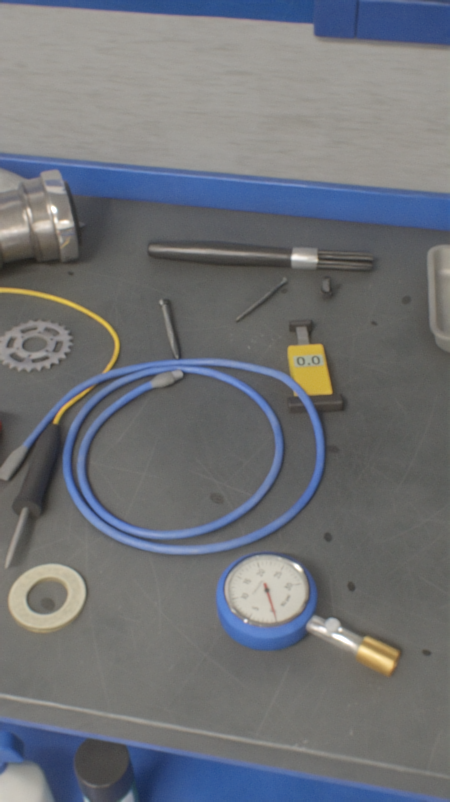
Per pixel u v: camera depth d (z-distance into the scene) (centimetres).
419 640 66.6
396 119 93.6
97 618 68.4
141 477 77.5
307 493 75.1
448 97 91.0
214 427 81.2
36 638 67.4
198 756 70.3
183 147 100.7
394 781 61.7
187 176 101.5
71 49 95.1
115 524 73.5
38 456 76.9
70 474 77.1
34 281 95.6
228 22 89.9
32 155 105.2
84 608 69.0
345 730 62.1
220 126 98.0
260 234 100.4
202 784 127.8
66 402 82.8
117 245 99.6
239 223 101.9
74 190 105.8
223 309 92.0
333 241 99.3
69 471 77.3
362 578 70.3
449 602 68.7
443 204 97.8
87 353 88.0
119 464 78.5
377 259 97.0
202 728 62.4
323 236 99.9
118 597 69.6
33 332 89.6
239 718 62.9
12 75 98.5
